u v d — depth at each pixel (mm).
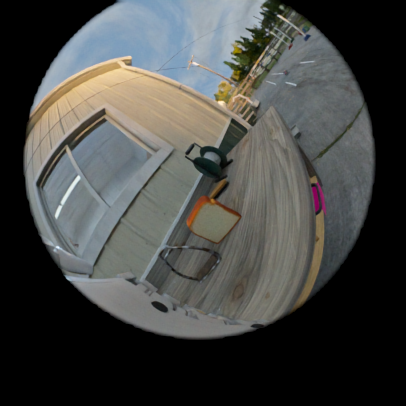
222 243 257
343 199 203
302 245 71
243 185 372
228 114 1479
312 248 56
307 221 90
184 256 383
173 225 553
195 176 812
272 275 73
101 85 958
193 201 645
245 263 141
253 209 245
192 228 266
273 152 296
